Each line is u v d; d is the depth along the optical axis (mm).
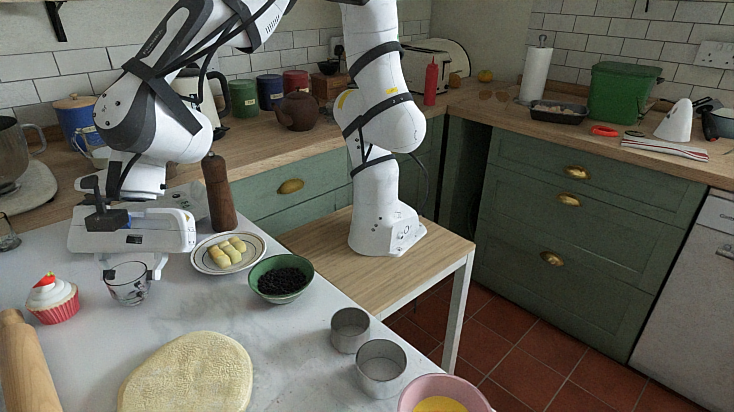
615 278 1513
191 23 565
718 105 1423
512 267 1849
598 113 1593
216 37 595
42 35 1237
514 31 2076
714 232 1233
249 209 1277
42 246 821
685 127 1379
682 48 1604
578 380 1604
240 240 804
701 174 1198
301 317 658
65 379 552
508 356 1702
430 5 2376
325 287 722
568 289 1678
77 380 551
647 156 1285
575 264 1609
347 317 636
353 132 907
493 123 1645
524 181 1652
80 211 671
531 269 1778
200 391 515
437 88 1876
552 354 1714
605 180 1428
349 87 1913
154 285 722
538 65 1708
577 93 1937
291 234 1090
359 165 928
